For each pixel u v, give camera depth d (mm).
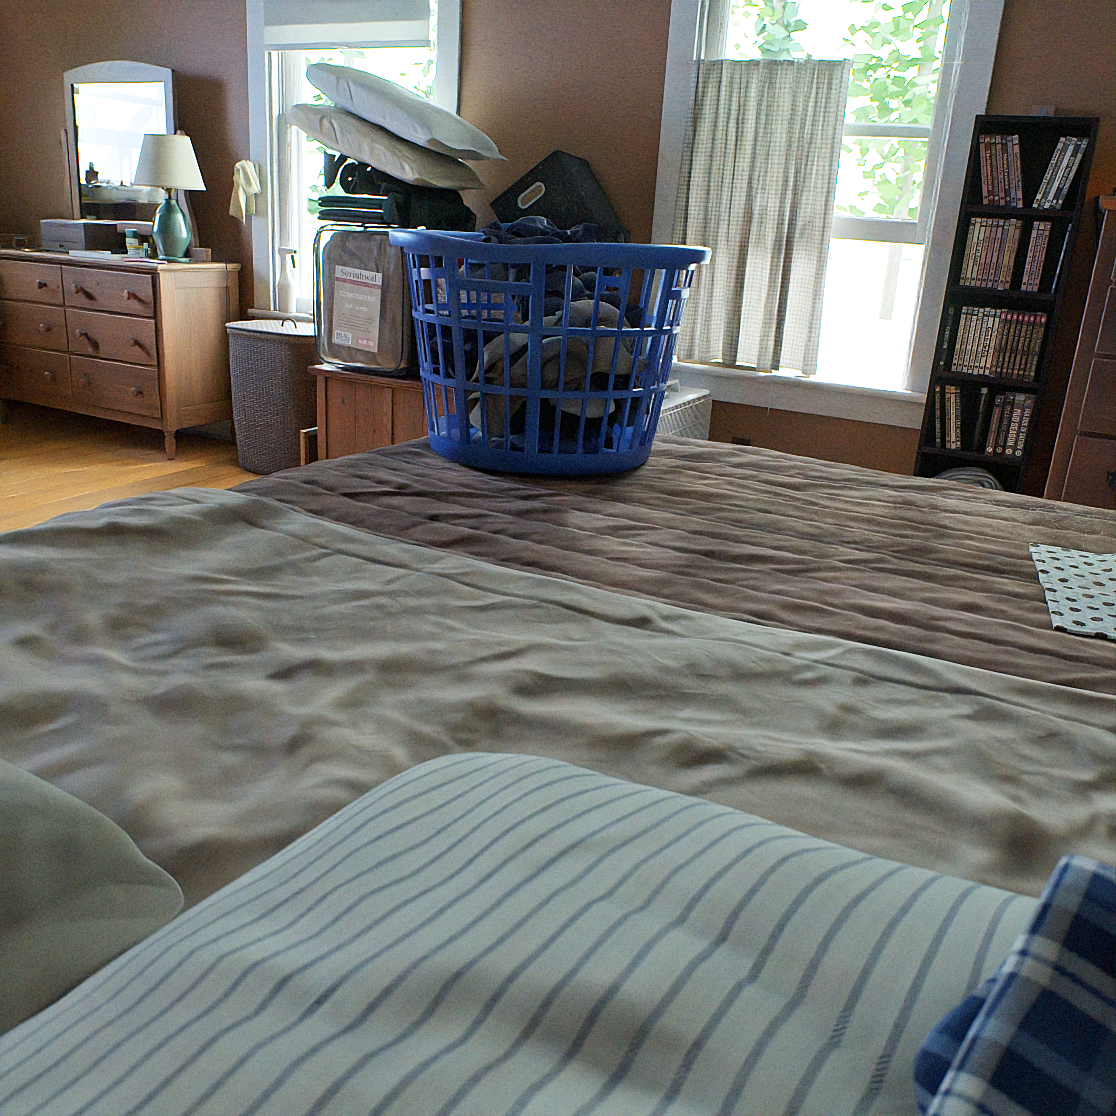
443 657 945
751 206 3209
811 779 780
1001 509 1625
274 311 4286
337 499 1461
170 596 1038
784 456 1922
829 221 3127
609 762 786
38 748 748
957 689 948
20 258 4301
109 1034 245
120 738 758
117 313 4112
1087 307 2487
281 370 3829
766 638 1041
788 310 3313
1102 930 233
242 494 1435
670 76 3269
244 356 3897
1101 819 747
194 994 257
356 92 3297
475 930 282
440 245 1556
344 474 1583
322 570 1164
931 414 3025
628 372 1677
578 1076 233
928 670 980
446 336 1786
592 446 1818
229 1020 246
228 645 949
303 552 1212
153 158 3898
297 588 1105
